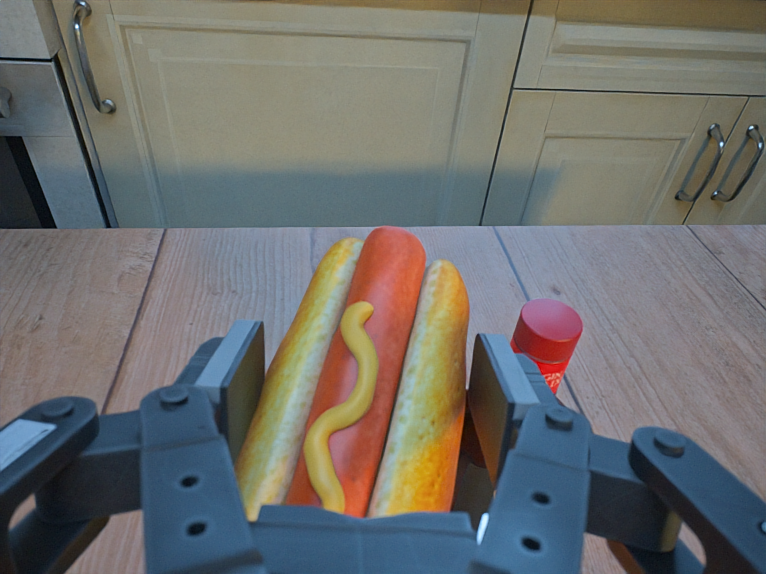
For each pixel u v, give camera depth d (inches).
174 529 2.54
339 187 35.15
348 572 2.65
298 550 2.76
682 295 18.51
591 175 36.82
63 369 14.20
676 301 18.24
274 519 3.00
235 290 17.05
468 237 20.25
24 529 3.68
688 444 3.81
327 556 2.74
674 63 32.41
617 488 3.77
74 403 3.81
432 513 3.12
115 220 35.66
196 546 2.45
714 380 15.59
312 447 4.78
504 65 31.07
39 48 26.19
